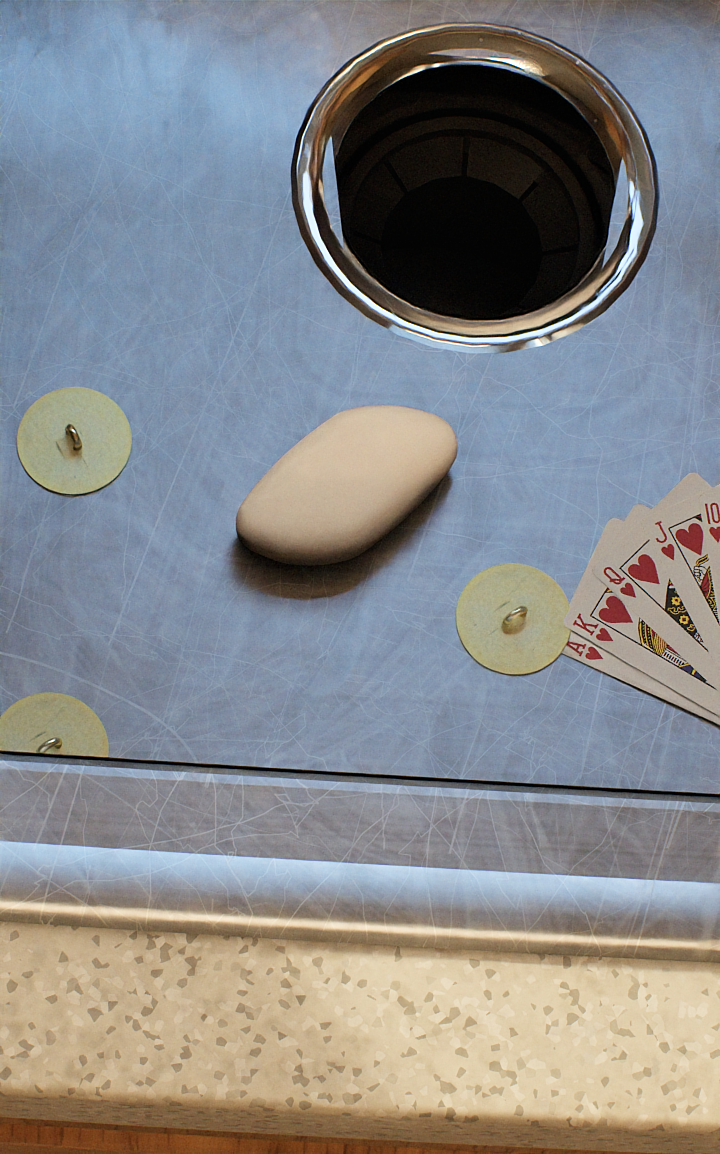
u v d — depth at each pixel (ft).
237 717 2.968
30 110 3.170
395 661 2.997
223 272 3.122
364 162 3.304
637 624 3.020
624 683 3.004
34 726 2.950
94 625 2.990
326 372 3.093
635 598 3.028
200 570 3.016
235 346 3.096
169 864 2.267
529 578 3.030
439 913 2.264
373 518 2.981
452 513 3.051
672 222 3.173
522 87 3.255
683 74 3.232
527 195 3.584
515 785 2.326
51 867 2.258
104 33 3.205
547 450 3.080
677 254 3.161
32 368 3.074
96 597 3.000
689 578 3.036
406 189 3.343
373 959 2.263
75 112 3.172
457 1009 2.255
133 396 3.071
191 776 2.293
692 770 2.979
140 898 2.254
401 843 2.286
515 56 3.226
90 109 3.174
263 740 2.962
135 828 2.277
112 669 2.976
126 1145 2.767
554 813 2.300
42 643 2.981
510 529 3.050
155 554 3.018
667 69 3.233
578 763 2.974
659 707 2.998
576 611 3.022
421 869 2.280
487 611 3.017
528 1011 2.257
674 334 3.131
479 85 3.274
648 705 2.998
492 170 3.349
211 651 2.989
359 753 2.964
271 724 2.968
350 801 2.294
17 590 2.997
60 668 2.973
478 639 3.007
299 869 2.272
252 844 2.278
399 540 3.039
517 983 2.264
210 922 2.255
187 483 3.045
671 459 3.085
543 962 2.270
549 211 3.333
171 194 3.148
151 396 3.073
